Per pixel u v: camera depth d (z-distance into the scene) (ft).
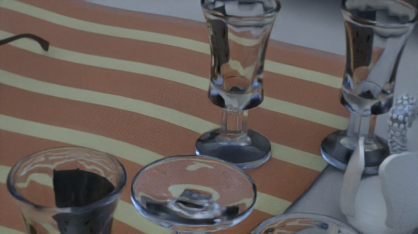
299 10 2.285
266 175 1.557
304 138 1.678
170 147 1.635
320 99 1.824
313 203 1.502
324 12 2.280
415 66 2.007
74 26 2.125
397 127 1.332
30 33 2.083
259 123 1.726
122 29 2.116
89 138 1.654
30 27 2.115
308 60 1.993
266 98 1.822
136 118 1.729
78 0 2.277
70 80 1.867
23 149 1.609
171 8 2.265
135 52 2.004
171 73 1.913
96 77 1.884
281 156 1.616
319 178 1.573
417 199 1.320
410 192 1.298
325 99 1.825
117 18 2.175
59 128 1.683
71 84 1.851
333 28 2.187
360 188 1.415
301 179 1.549
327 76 1.923
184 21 2.172
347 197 1.325
